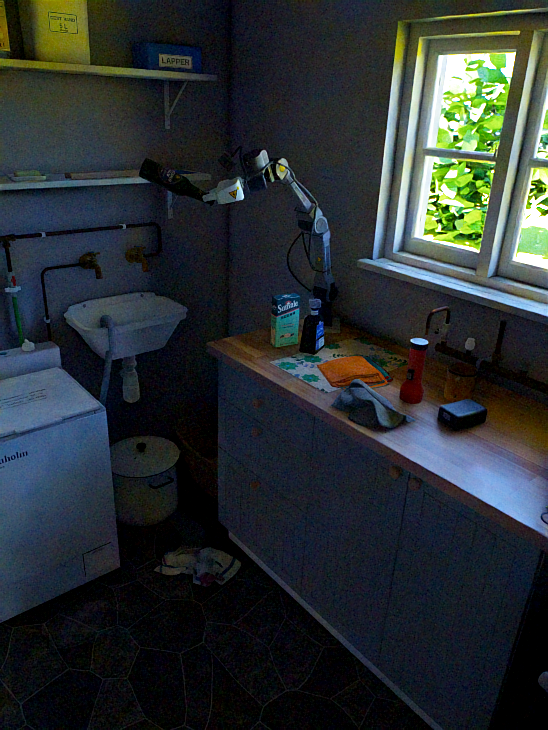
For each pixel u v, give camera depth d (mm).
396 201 2007
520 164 1697
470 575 1369
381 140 1923
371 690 1791
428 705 1594
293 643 1938
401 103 1899
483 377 1832
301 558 1915
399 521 1514
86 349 2454
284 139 2281
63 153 2124
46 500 1877
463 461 1394
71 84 2060
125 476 2320
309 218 1926
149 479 2343
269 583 2178
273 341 2000
